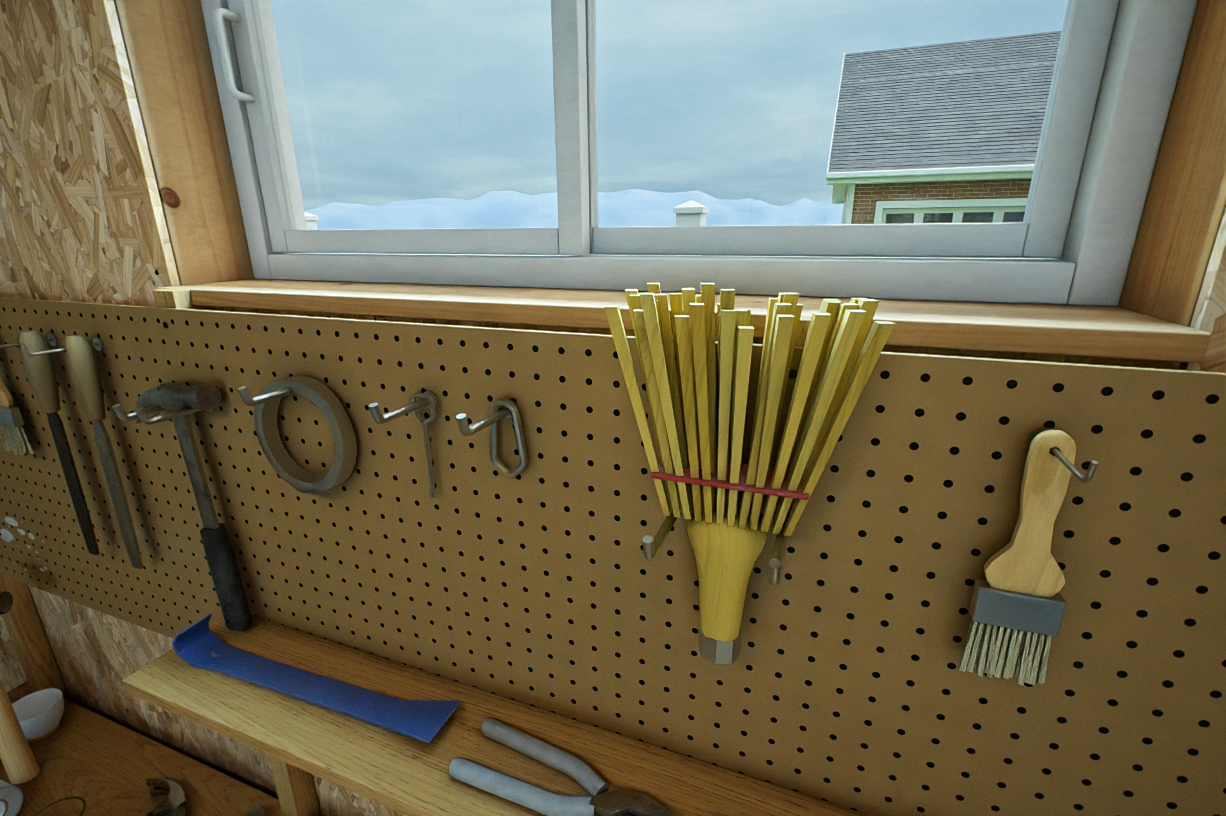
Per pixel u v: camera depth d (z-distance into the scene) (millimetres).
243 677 659
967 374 378
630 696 568
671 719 557
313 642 722
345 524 652
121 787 970
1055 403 365
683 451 432
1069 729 420
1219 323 358
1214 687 378
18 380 824
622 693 571
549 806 501
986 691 435
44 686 1154
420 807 514
